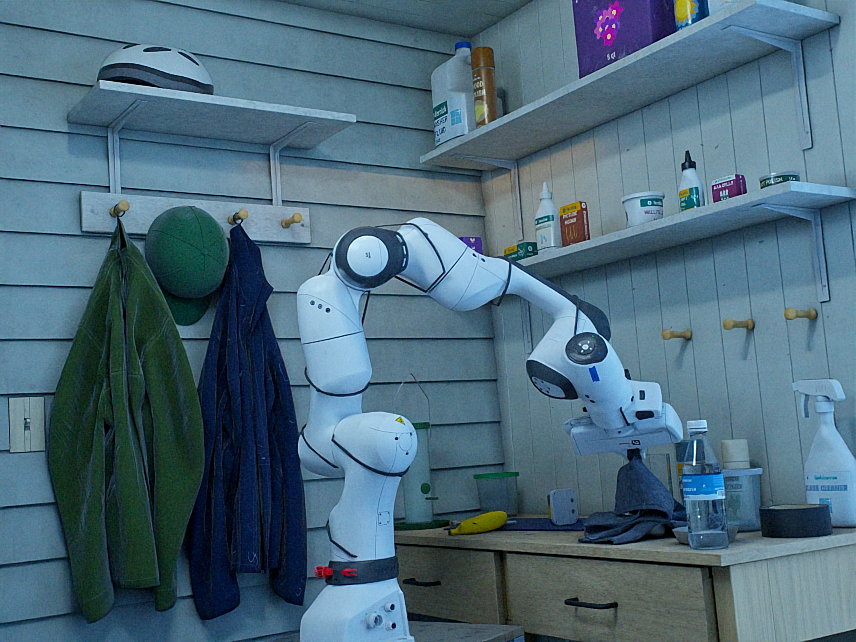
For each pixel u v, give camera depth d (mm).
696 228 2184
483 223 2979
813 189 1926
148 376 2264
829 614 1776
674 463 2384
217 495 2354
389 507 1811
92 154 2385
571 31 2682
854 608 1814
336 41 2790
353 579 1762
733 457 2134
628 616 1811
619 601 1829
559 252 2406
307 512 2551
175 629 2339
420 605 2344
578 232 2382
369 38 2838
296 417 2569
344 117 2472
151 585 2177
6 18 2316
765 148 2185
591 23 2305
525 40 2835
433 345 2828
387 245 1761
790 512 1801
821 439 1946
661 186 2422
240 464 2371
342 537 1791
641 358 2470
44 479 2231
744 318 2225
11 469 2200
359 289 1831
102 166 2391
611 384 1799
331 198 2706
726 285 2265
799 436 2113
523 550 2034
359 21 2833
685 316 2359
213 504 2360
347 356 1801
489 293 1848
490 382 2917
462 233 2929
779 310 2153
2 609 2151
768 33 2060
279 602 2484
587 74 2320
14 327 2237
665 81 2296
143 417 2267
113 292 2263
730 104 2261
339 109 2758
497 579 2123
